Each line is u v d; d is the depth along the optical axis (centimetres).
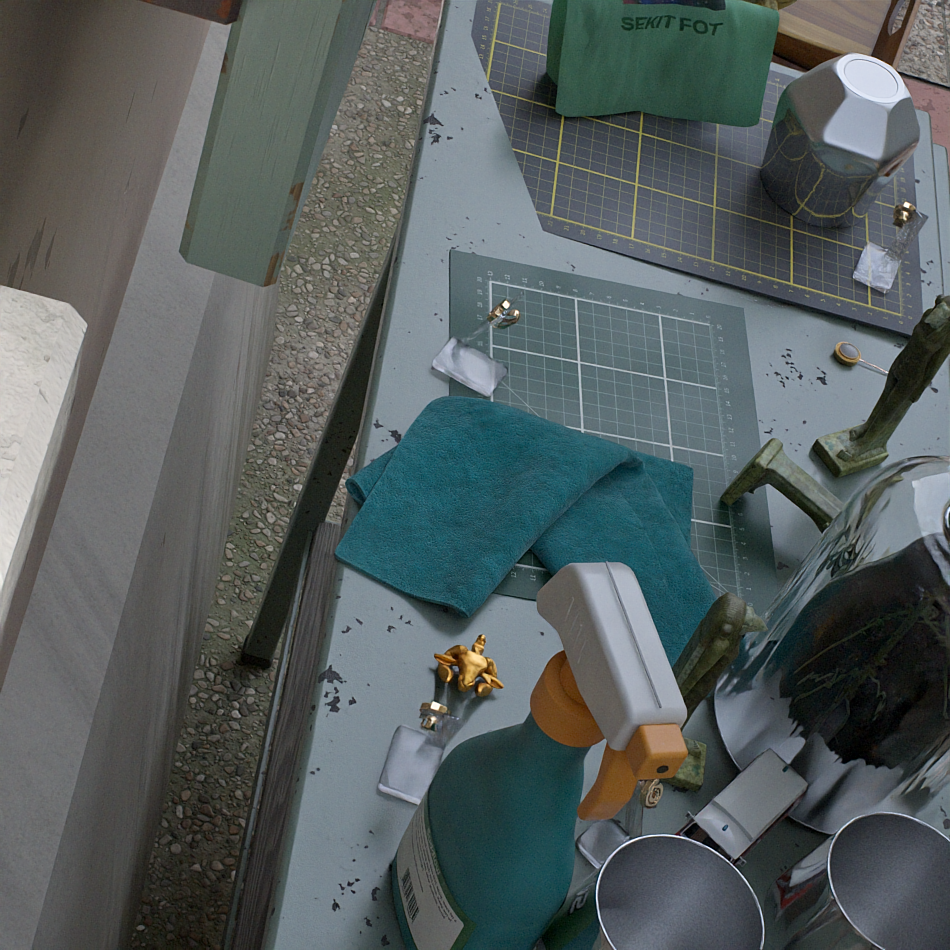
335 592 102.2
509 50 134.0
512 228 123.1
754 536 112.3
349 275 222.5
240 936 146.6
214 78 161.2
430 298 117.2
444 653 101.0
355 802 94.7
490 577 103.5
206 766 179.5
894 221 125.8
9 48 54.4
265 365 207.6
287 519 199.2
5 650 115.7
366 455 108.3
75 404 121.1
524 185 125.9
